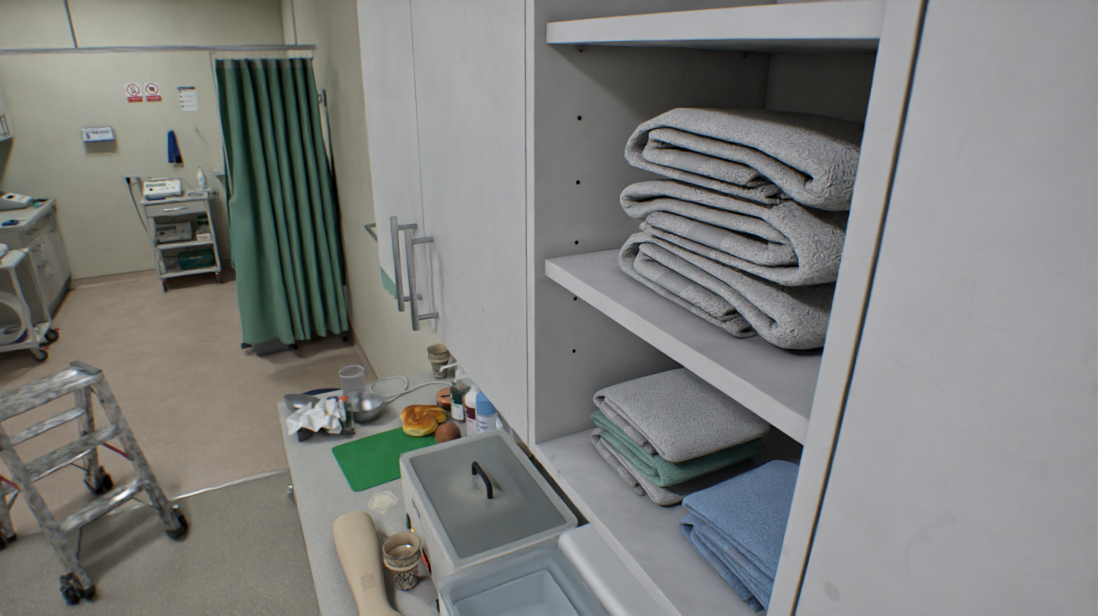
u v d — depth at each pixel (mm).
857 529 330
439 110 838
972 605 276
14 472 2161
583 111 612
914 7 253
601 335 725
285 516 2794
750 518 540
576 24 516
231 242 4722
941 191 258
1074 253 217
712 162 466
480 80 692
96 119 5144
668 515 623
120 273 5648
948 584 285
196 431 3409
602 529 613
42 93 4895
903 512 302
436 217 936
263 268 3985
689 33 397
